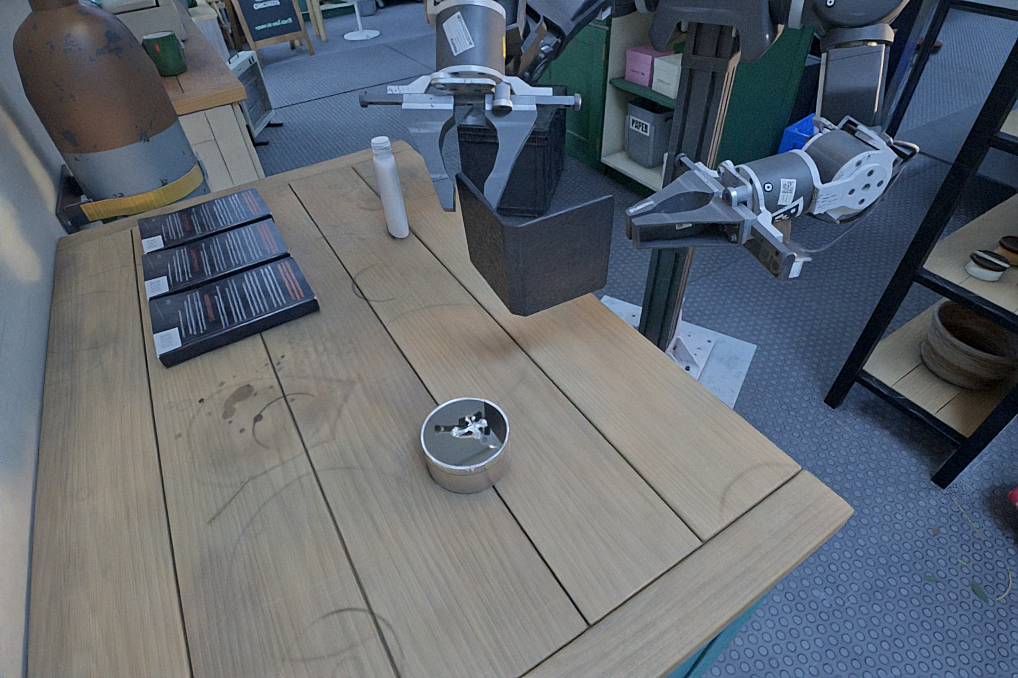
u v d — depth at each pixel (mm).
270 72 4500
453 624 369
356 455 479
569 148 2954
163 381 557
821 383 1663
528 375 543
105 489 460
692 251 911
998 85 957
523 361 559
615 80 2402
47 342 621
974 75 3868
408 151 972
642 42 2393
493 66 402
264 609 380
